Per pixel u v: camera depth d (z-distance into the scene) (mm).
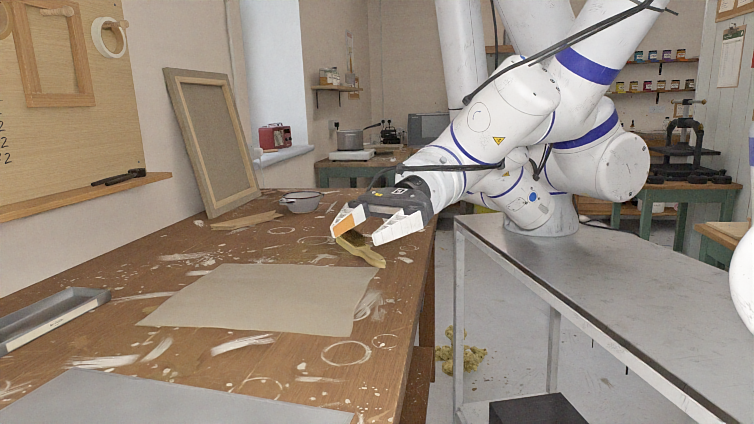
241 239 1329
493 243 1186
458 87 1058
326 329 779
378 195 681
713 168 2857
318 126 3134
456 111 1082
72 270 1114
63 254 1119
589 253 1088
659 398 1974
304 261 1125
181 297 931
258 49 2832
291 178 2636
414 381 1838
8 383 654
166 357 709
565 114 726
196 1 1676
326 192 1999
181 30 1587
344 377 643
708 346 673
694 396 579
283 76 2847
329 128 3369
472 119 687
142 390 624
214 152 1696
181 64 1588
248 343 744
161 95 1483
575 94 720
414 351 2059
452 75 1058
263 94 2892
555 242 1178
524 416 1402
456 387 1596
